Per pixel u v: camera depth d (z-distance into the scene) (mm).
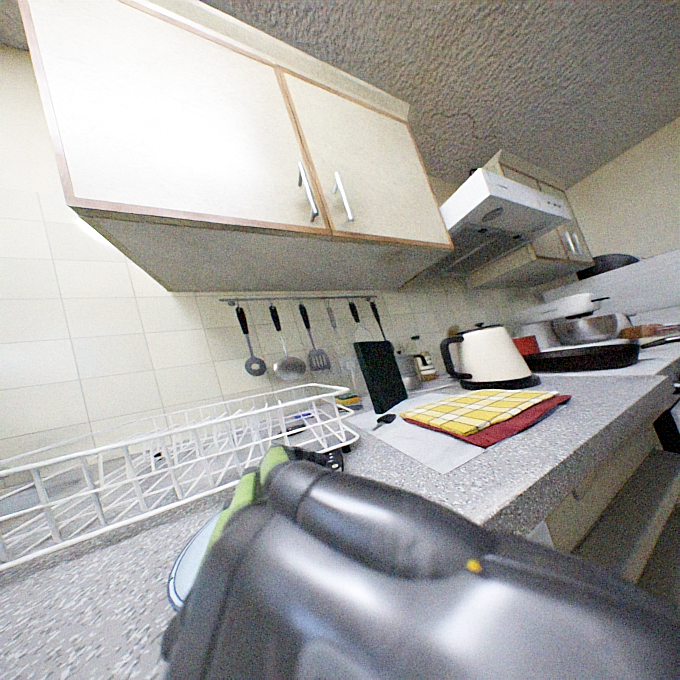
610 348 569
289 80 520
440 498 167
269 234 440
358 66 732
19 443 441
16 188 520
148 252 425
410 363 701
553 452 201
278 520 54
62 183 305
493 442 236
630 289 1100
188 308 612
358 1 600
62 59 335
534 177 1047
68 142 317
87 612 126
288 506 54
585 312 877
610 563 213
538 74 848
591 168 1426
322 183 499
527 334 1089
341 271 668
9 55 565
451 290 1112
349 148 559
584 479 206
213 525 167
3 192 504
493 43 736
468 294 1165
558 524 228
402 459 241
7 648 113
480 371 497
